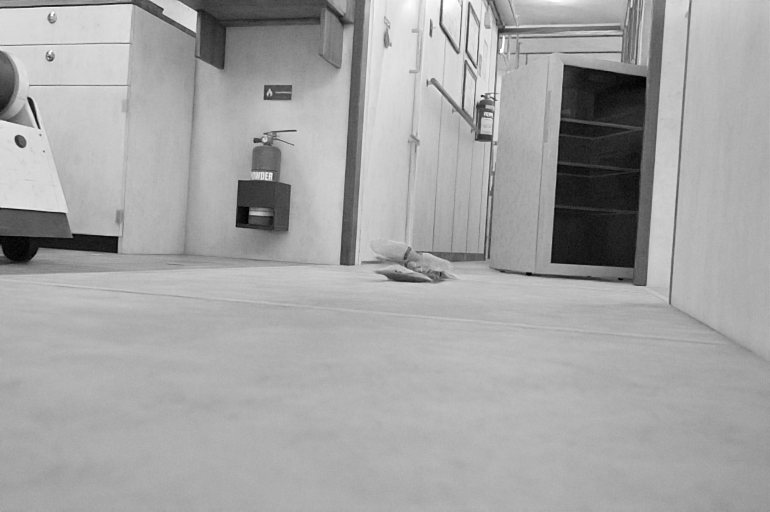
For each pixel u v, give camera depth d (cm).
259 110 289.3
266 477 27.2
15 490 24.3
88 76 259.5
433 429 35.9
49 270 140.8
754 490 29.3
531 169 289.1
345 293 127.1
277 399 40.4
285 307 94.6
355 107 277.2
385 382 47.4
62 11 262.4
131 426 33.1
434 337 72.6
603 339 80.0
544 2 569.9
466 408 41.1
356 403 40.6
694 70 138.3
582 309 123.4
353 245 281.1
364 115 287.9
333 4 261.2
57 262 172.2
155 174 274.6
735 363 67.0
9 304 78.9
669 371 59.6
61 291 98.0
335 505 24.7
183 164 292.9
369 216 311.6
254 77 289.9
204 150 296.0
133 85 258.2
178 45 284.0
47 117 264.3
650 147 248.5
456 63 463.6
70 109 261.6
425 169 397.9
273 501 24.8
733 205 91.4
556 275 318.5
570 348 70.5
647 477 30.1
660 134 248.6
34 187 158.0
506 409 41.5
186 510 23.5
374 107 308.5
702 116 123.7
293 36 285.3
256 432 33.4
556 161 278.4
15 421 32.8
